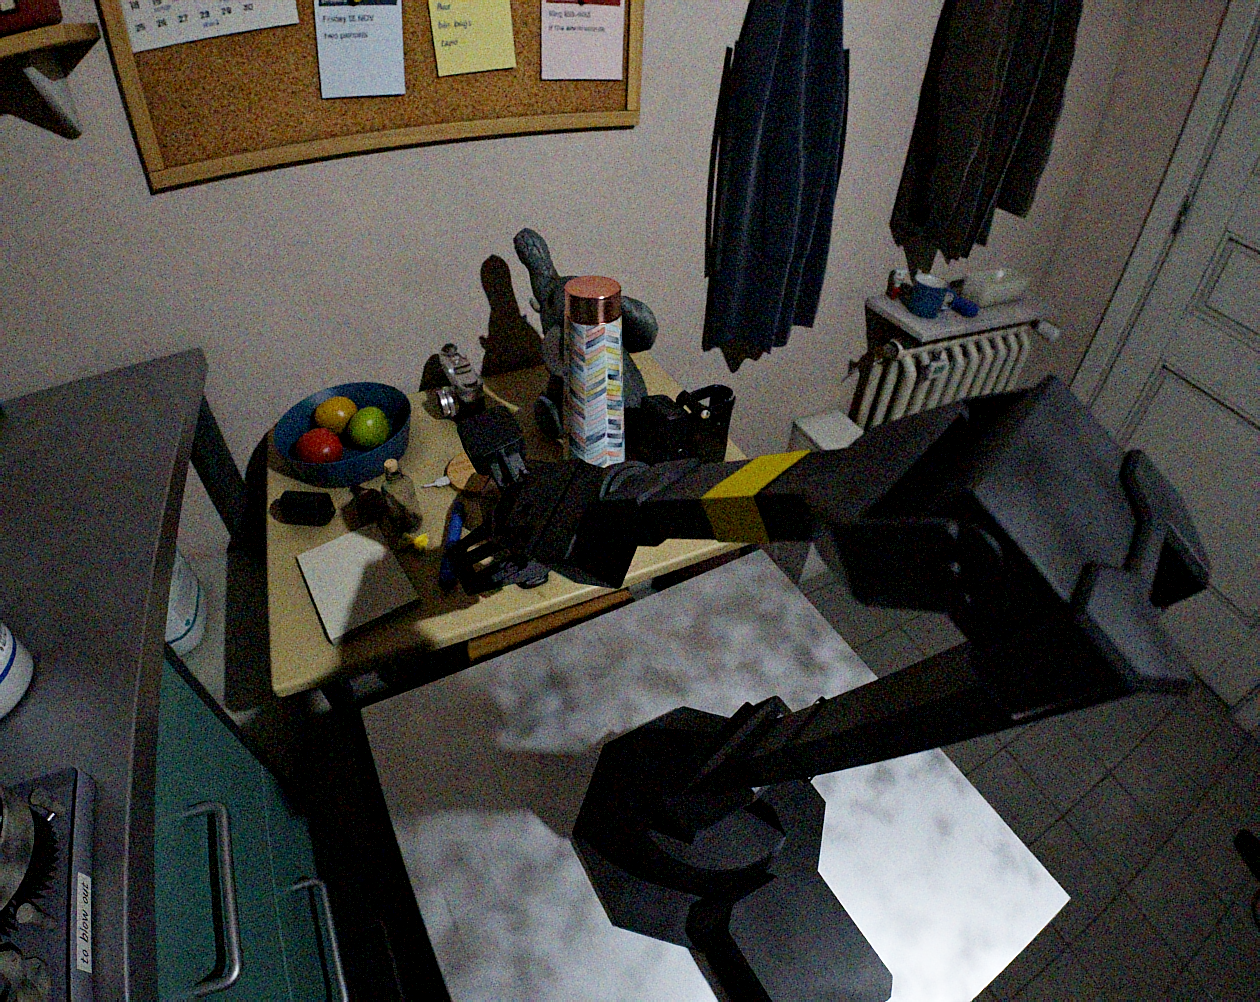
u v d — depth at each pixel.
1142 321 1.366
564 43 0.742
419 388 1.000
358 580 0.669
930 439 0.198
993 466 0.147
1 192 0.544
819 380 1.437
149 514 0.522
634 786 0.434
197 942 0.346
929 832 0.480
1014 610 0.144
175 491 0.570
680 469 0.305
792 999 0.345
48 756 0.336
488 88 0.745
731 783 0.342
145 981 0.262
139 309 0.714
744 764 0.339
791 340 1.312
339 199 0.760
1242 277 1.111
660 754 0.454
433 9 0.650
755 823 0.414
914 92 1.032
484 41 0.699
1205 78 1.019
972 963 0.396
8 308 0.620
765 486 0.236
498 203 0.865
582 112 0.817
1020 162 1.088
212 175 0.651
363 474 0.791
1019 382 1.773
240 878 0.453
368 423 0.818
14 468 0.562
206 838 0.424
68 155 0.563
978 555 0.142
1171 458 1.388
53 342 0.676
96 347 0.711
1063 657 0.133
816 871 0.412
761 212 1.003
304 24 0.600
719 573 0.702
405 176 0.781
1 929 0.240
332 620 0.624
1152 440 1.428
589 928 0.421
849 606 1.608
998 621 0.149
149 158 0.602
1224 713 1.326
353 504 0.774
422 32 0.665
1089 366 1.526
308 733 1.133
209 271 0.733
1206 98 1.034
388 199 0.790
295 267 0.788
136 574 0.466
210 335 0.785
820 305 1.284
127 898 0.282
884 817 0.492
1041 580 0.135
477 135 0.773
